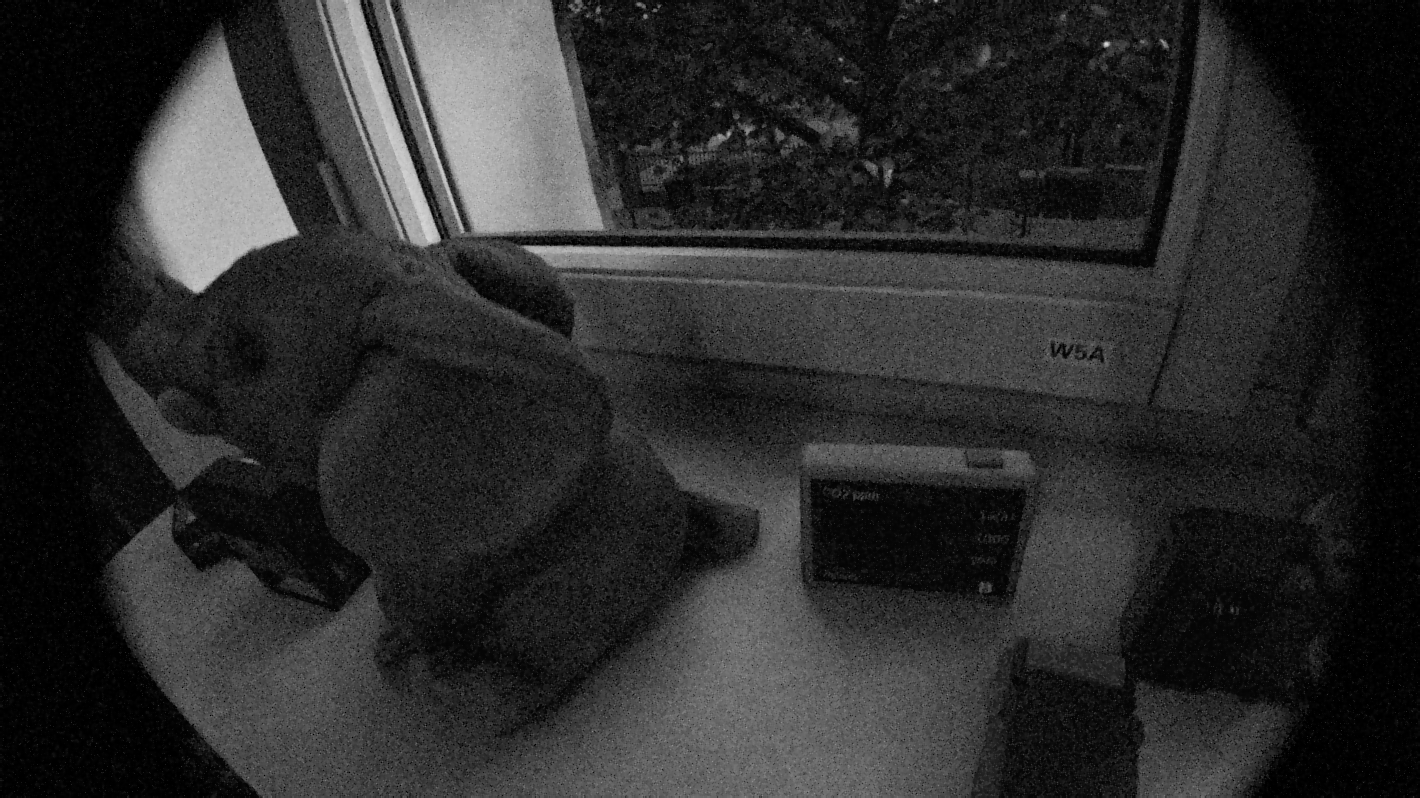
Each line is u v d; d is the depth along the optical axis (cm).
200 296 17.6
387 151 44.2
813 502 27.3
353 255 18.3
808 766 22.8
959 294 32.7
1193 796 18.9
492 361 16.8
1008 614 27.3
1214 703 21.7
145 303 17.1
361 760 24.5
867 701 24.8
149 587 35.2
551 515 21.2
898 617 28.1
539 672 24.6
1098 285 30.0
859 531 27.3
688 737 24.4
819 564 29.0
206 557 36.0
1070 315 30.7
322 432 18.0
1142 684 23.2
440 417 18.6
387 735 25.6
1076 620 26.4
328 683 28.2
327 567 31.3
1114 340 30.5
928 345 35.2
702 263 39.3
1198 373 29.5
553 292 28.3
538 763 24.0
